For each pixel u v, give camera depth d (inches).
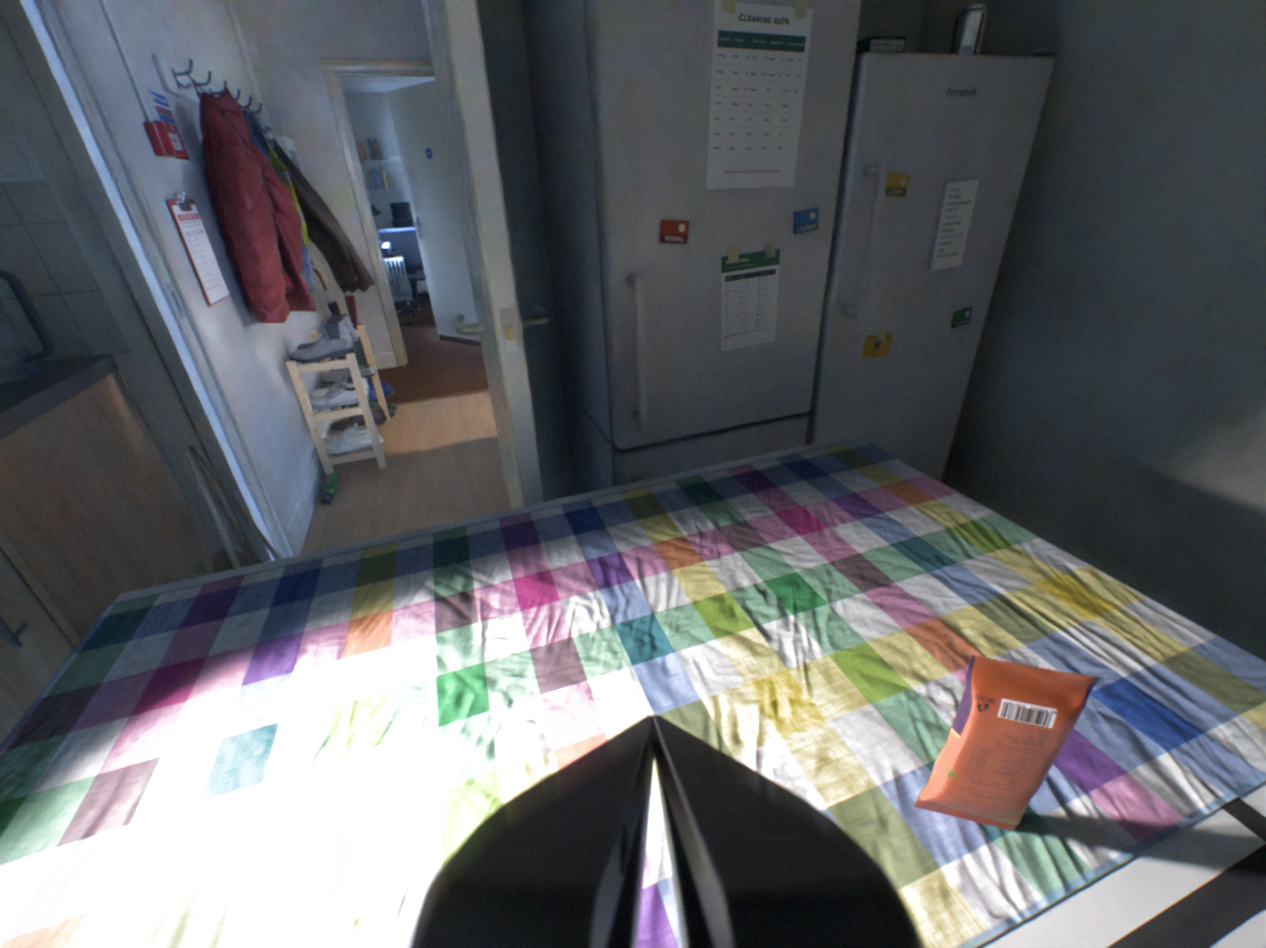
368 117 251.26
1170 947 15.01
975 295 56.24
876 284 51.17
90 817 19.65
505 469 64.05
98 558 44.76
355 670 25.18
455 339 191.13
